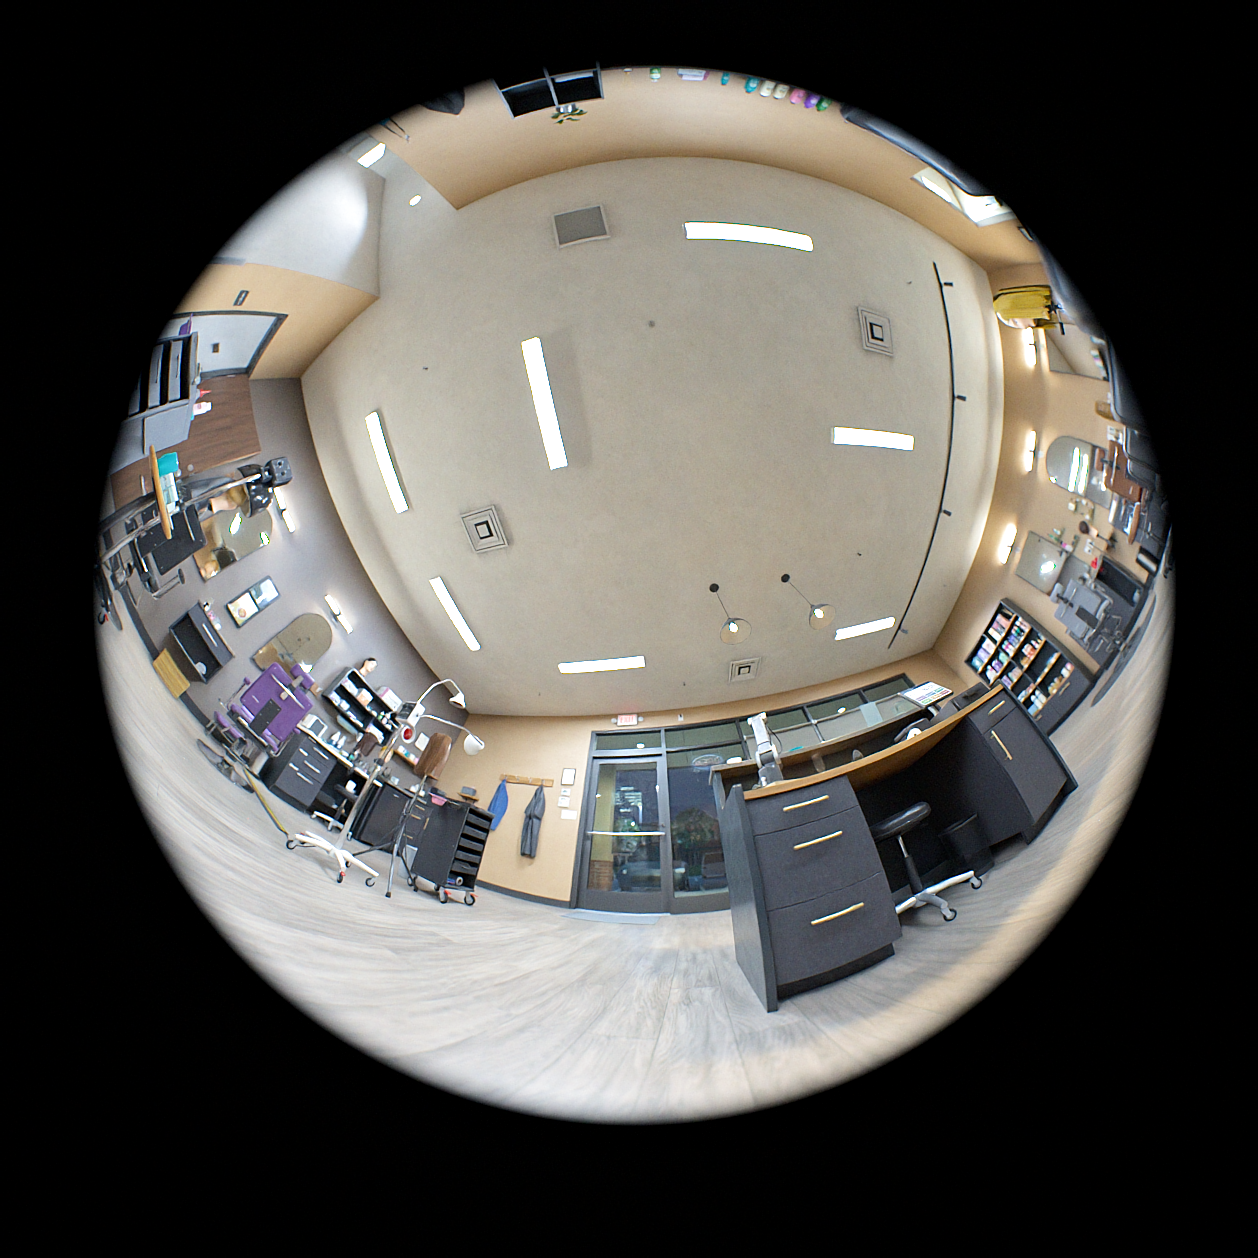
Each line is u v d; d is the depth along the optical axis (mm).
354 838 1203
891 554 2436
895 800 804
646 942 779
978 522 2016
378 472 1999
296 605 1604
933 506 2038
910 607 2870
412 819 2020
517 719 4184
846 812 552
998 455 1415
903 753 676
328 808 1252
